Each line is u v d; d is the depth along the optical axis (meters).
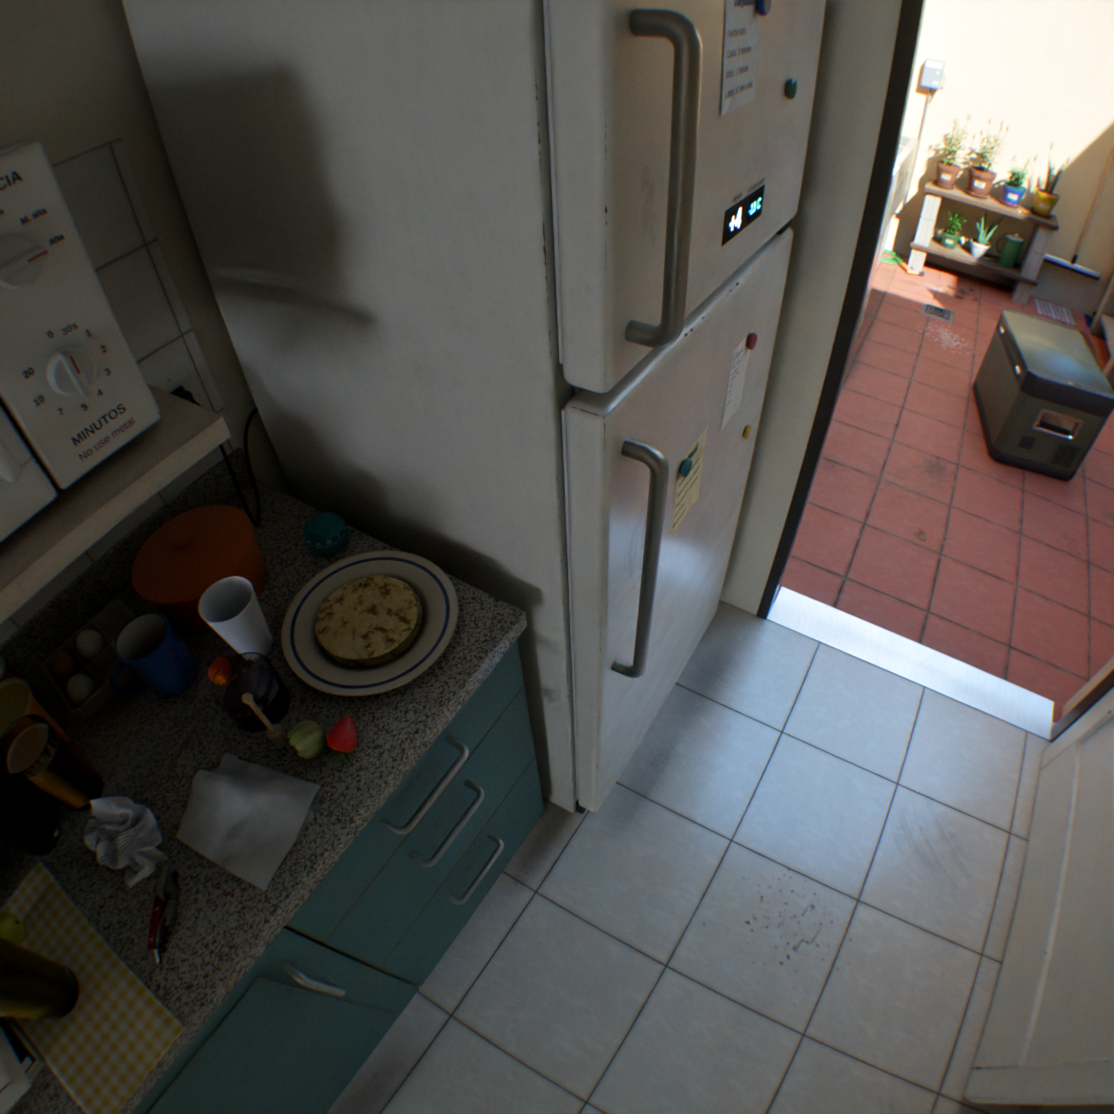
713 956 1.291
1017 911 1.245
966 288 3.665
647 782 1.596
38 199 0.341
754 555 1.781
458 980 1.277
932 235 3.824
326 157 0.558
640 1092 1.100
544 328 0.575
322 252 0.659
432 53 0.427
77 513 0.458
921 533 2.150
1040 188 3.188
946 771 1.545
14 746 0.599
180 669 0.755
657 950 1.309
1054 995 0.938
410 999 1.158
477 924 1.366
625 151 0.443
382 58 0.450
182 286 0.816
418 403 0.754
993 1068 0.963
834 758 1.604
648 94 0.434
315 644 0.812
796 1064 1.111
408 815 0.825
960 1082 1.028
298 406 0.916
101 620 0.840
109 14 0.538
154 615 0.752
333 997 0.826
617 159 0.438
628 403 0.645
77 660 0.784
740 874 1.417
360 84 0.479
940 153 3.421
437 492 0.864
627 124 0.428
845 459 2.440
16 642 0.765
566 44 0.377
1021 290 3.482
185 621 0.818
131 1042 0.483
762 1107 1.057
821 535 2.161
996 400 2.425
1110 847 1.019
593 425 0.626
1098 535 2.109
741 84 0.573
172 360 0.850
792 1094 1.068
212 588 0.766
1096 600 1.897
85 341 0.421
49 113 0.545
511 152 0.462
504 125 0.447
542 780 1.455
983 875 1.343
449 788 0.912
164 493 0.928
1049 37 2.555
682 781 1.593
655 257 0.564
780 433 1.467
